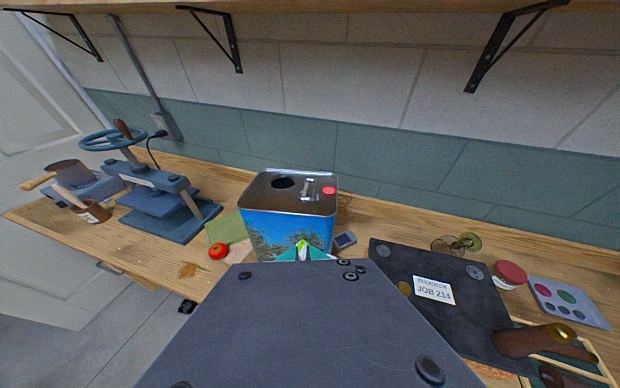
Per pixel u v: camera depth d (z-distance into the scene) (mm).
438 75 453
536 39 370
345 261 101
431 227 730
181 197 646
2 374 986
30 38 765
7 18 711
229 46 560
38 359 1035
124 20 609
